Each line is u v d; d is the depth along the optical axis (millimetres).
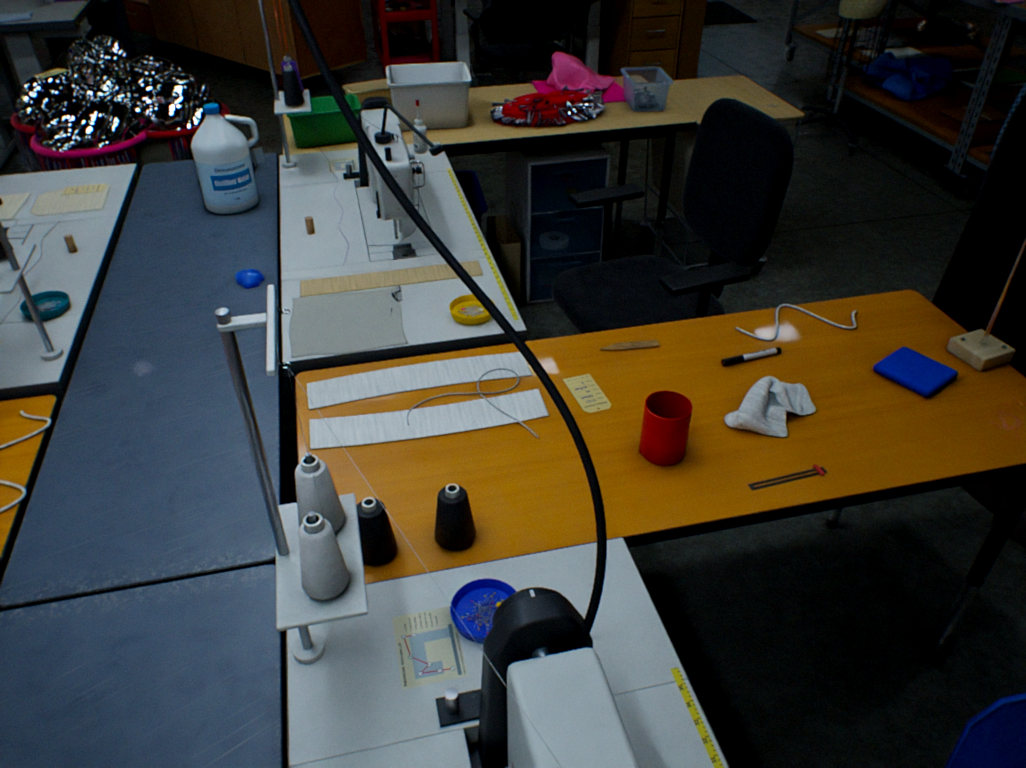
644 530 1331
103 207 2313
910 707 1872
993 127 4245
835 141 4787
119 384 1665
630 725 1036
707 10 7486
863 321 1837
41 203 2337
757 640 2021
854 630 2042
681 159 3243
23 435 1537
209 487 1420
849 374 1675
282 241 2135
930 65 4700
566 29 4542
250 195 2322
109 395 1636
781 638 2025
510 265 3206
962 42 5524
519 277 3247
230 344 808
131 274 2039
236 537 1325
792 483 1417
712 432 1529
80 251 2098
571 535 1323
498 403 1602
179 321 1859
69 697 1095
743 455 1477
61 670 1129
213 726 1060
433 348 1756
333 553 912
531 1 4299
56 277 1988
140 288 1982
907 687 1913
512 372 1685
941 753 1783
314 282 1955
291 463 2559
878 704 1879
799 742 1806
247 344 1781
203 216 2308
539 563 1251
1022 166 1654
